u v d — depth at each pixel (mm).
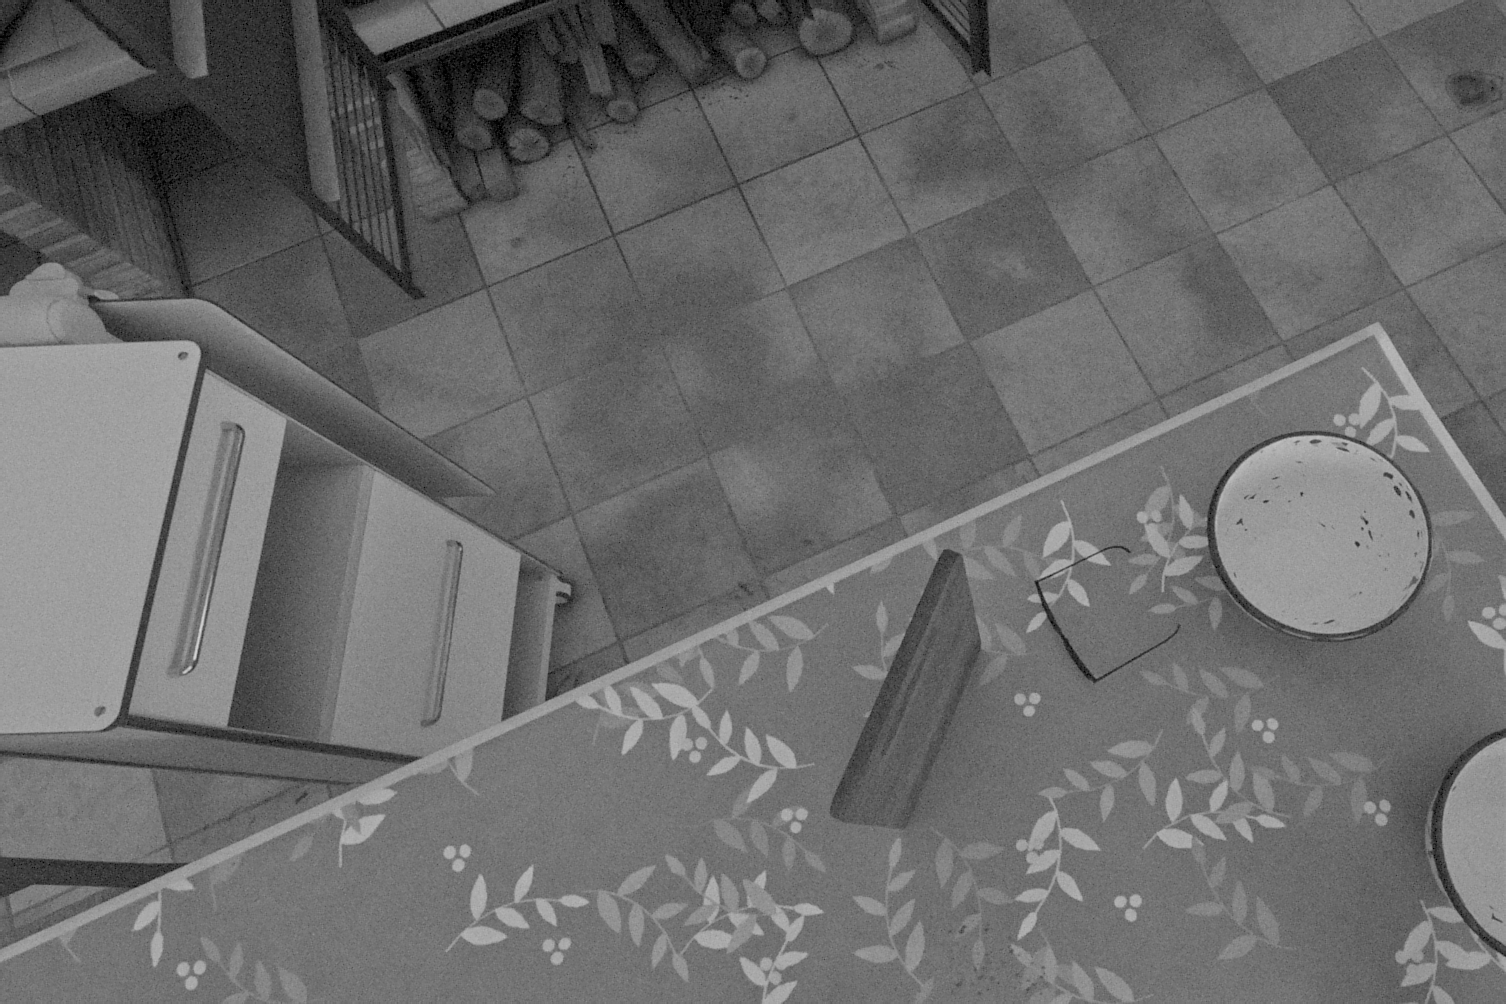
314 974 905
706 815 937
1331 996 879
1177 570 994
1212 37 2114
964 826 928
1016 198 2011
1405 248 1956
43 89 1531
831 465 1855
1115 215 1994
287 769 1366
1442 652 964
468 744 954
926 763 893
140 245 1921
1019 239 1984
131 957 910
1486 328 1903
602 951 905
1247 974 886
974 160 2040
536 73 1947
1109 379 1891
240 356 1113
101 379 943
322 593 1164
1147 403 1876
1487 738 824
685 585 1795
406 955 908
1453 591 979
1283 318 1919
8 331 948
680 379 1913
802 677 971
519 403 1907
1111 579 993
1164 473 1019
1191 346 1907
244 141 1230
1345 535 979
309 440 1137
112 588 882
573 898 918
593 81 1984
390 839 934
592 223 2019
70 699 854
